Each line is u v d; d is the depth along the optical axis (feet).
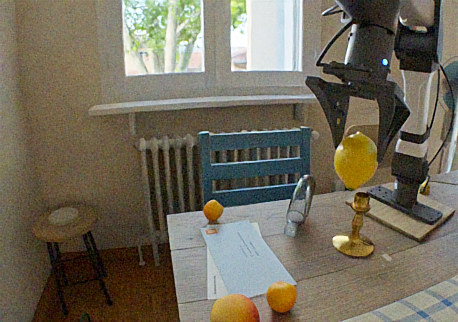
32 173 4.418
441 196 2.362
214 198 3.549
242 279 1.529
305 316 1.269
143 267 5.245
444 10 5.529
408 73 1.687
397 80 5.780
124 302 4.372
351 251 1.693
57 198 4.824
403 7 1.264
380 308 1.216
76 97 4.395
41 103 4.264
